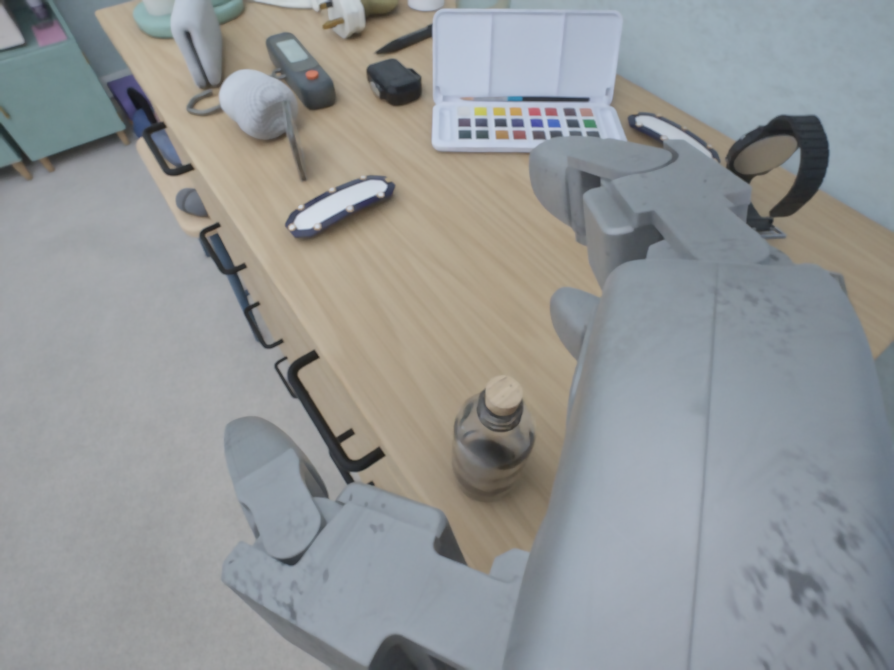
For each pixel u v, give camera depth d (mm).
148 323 1460
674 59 487
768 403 51
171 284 1548
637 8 492
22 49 1586
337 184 424
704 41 454
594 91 488
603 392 60
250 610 1026
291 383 402
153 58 557
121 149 1965
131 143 1988
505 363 320
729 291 63
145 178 1856
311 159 445
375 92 496
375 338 331
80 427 1265
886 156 381
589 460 55
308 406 389
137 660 972
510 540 257
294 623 74
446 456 283
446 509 266
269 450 109
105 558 1082
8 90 1600
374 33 590
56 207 1763
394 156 447
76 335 1434
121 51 570
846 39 366
